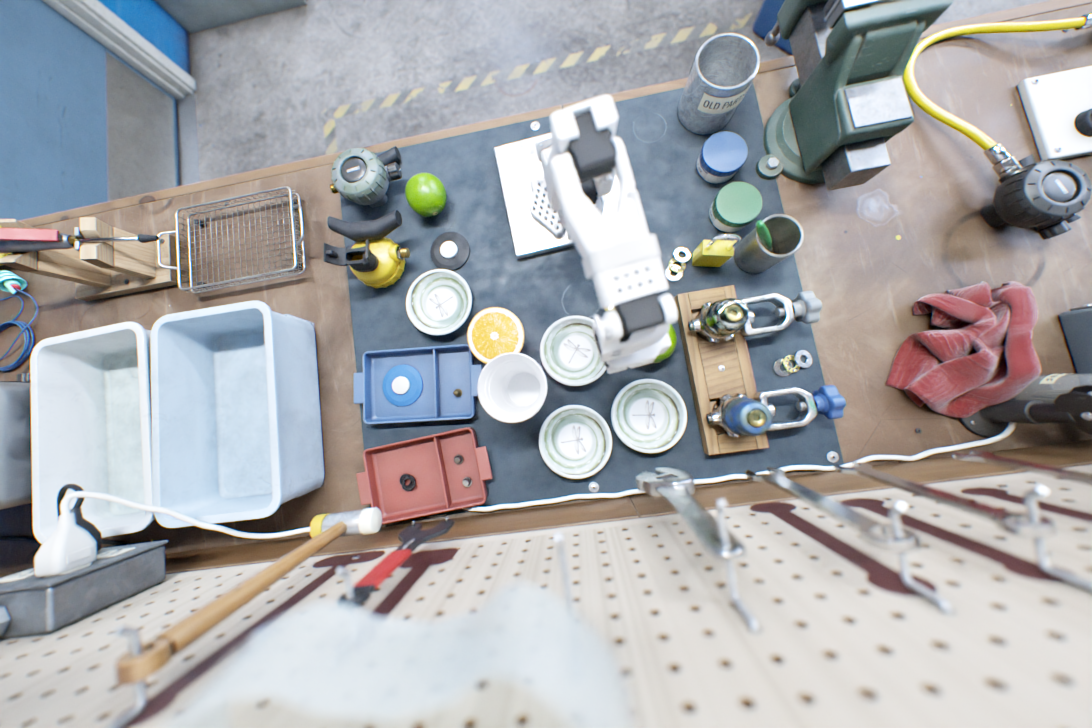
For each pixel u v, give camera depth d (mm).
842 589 246
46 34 1310
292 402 524
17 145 1192
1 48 1191
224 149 1707
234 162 1695
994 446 488
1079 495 327
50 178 1259
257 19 1761
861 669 183
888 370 510
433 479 550
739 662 198
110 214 662
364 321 590
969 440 492
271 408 482
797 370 515
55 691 263
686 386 531
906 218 527
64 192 1290
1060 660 172
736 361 508
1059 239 505
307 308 605
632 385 517
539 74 1588
